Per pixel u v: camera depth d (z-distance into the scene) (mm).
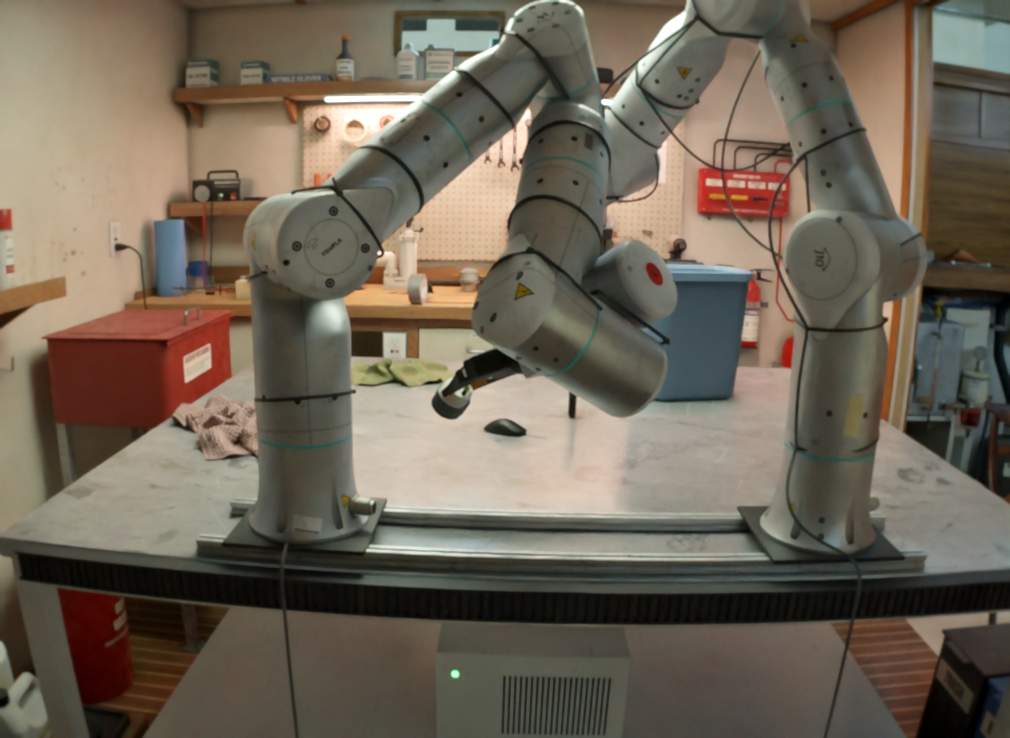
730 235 3033
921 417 2800
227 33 2907
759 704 1536
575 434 1537
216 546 972
